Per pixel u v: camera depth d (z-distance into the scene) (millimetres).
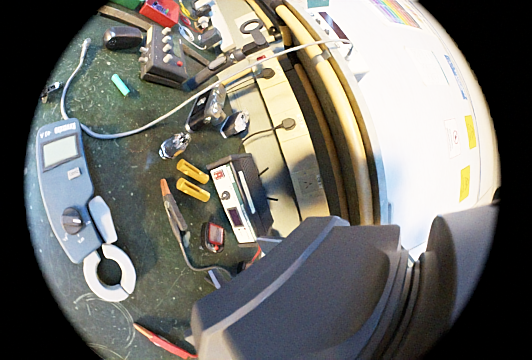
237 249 316
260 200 337
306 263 55
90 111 70
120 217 108
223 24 357
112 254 74
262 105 487
